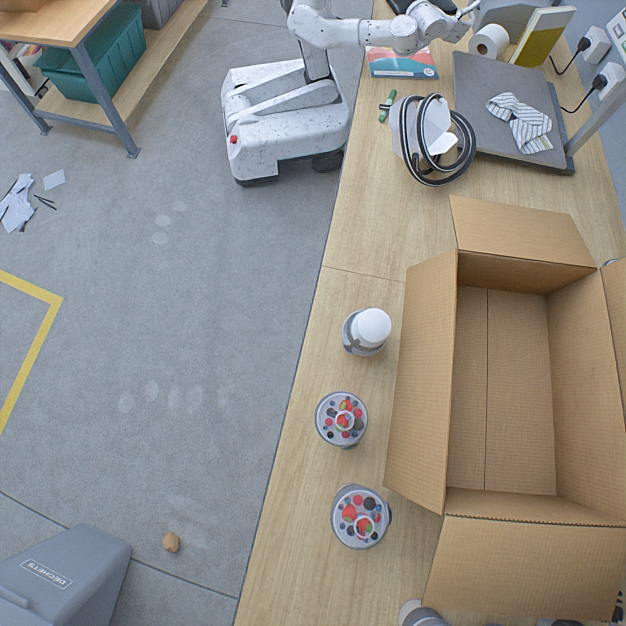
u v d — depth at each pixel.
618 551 0.344
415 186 0.903
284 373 1.404
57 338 1.433
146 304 1.554
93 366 1.378
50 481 1.104
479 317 0.706
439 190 0.896
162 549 1.006
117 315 1.516
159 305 1.554
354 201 0.879
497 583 0.352
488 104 0.980
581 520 0.371
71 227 1.757
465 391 0.622
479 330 0.690
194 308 1.555
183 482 1.145
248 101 1.799
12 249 1.666
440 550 0.370
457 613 0.417
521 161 0.917
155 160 2.010
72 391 1.310
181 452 1.208
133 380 1.358
